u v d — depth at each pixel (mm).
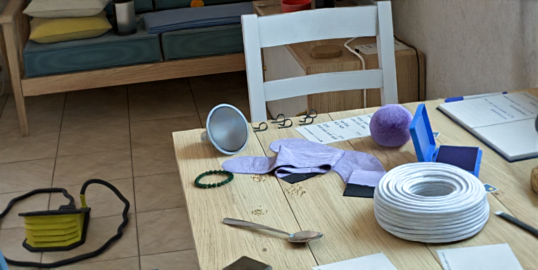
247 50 2050
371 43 2703
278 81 2085
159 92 4407
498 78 2052
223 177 1459
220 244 1231
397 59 2551
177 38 3893
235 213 1324
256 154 1547
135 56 3882
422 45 2587
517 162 1431
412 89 2594
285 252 1196
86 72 3852
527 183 1349
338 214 1297
